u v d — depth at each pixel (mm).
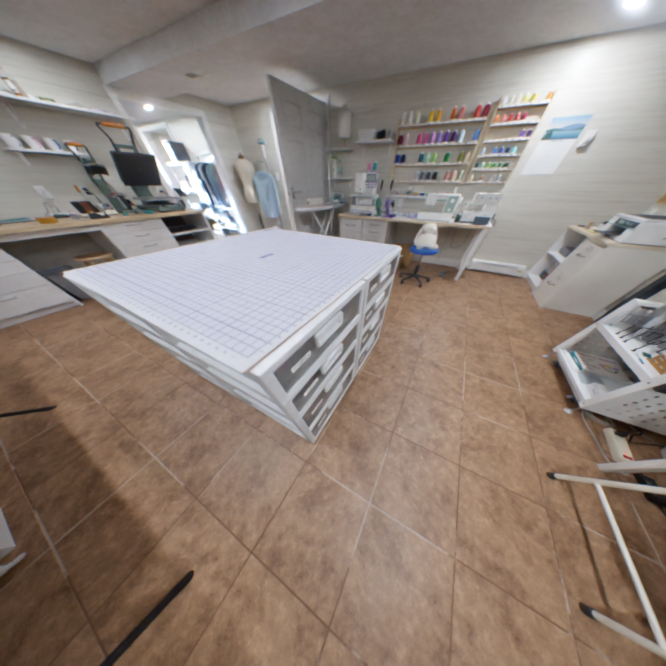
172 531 682
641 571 622
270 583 596
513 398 1118
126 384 1167
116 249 2002
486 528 696
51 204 1846
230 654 506
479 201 1889
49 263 1962
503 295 2144
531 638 529
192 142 3394
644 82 1384
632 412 875
